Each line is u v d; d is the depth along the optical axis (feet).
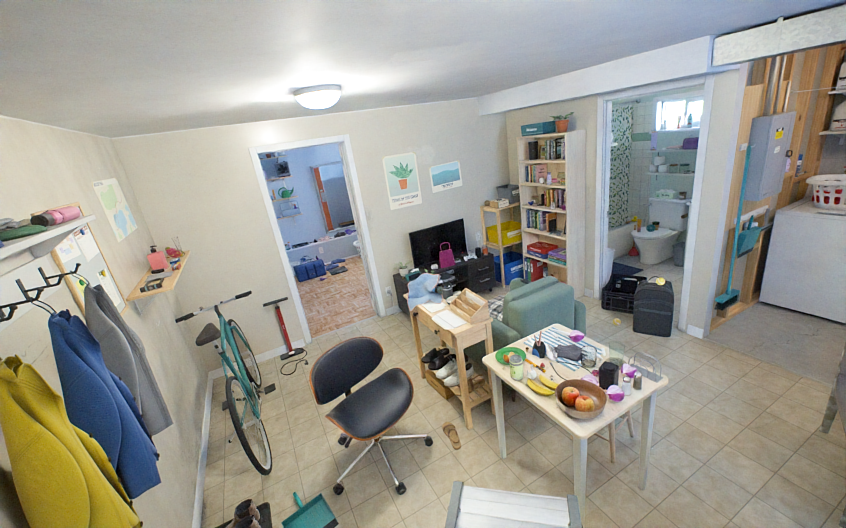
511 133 14.588
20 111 4.762
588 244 12.749
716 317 10.792
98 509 3.320
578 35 5.263
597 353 6.366
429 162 13.510
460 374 7.755
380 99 9.638
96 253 6.232
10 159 4.717
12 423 2.901
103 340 4.767
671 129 14.604
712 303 9.931
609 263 13.335
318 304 16.191
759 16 5.907
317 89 6.201
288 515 6.930
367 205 12.786
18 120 5.200
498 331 8.400
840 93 10.423
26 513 3.044
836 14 5.730
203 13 2.580
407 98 10.413
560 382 5.820
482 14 3.580
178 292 10.712
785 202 10.773
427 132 13.185
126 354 4.931
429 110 13.017
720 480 6.399
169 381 7.899
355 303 15.727
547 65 7.927
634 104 15.589
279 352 12.532
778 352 9.208
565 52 6.575
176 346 9.163
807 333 9.732
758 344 9.597
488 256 14.245
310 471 7.811
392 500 6.918
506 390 9.308
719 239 9.248
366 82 6.583
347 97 8.244
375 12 3.077
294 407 9.853
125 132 8.529
